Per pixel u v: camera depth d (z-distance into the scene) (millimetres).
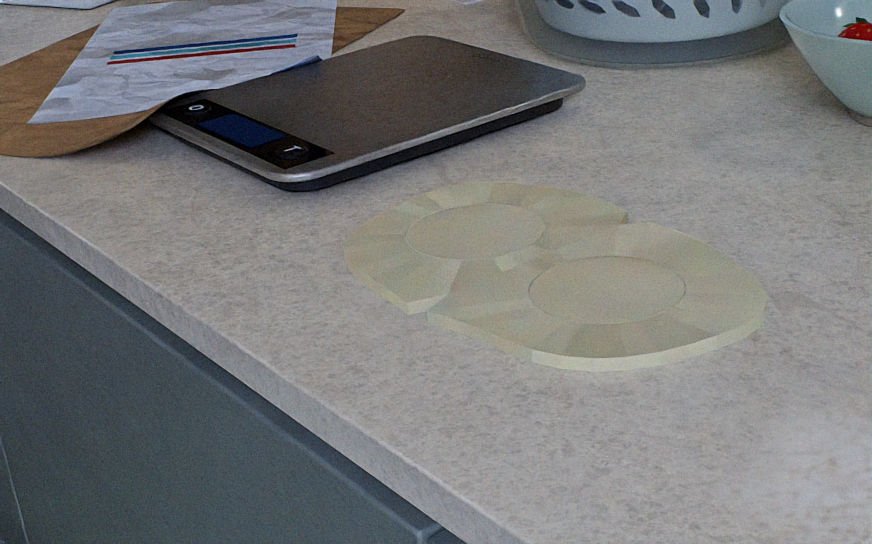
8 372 970
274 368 553
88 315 772
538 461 474
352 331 577
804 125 763
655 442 479
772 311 562
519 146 771
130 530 845
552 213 662
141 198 745
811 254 609
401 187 727
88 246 694
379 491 550
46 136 857
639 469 464
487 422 501
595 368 528
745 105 803
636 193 692
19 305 887
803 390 503
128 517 839
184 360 670
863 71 707
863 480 448
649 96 833
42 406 923
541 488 459
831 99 800
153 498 784
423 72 851
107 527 887
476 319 565
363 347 563
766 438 475
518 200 681
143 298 652
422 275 609
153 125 863
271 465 620
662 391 510
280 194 733
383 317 587
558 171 729
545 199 679
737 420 488
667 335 538
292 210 710
